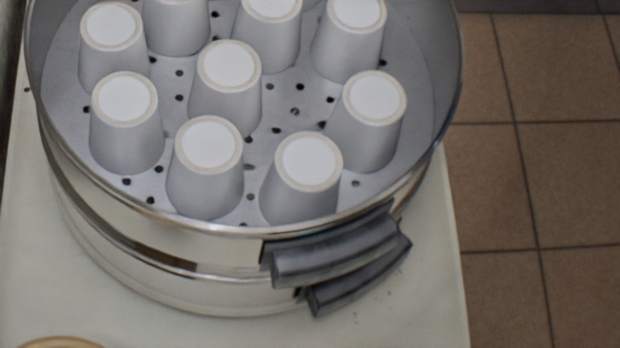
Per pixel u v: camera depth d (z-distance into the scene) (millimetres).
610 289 1656
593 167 1827
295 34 931
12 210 1006
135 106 849
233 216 863
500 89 1957
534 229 1751
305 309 927
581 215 1761
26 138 1062
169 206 871
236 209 867
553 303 1650
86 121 931
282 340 907
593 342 1592
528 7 2093
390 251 875
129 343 911
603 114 1905
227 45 888
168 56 975
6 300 942
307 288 864
